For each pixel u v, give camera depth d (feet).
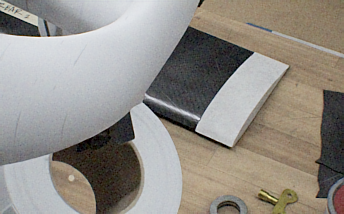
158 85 3.825
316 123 3.792
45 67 1.361
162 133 2.615
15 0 1.671
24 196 2.372
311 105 3.857
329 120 3.795
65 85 1.385
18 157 1.453
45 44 1.366
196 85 3.819
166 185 2.561
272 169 3.634
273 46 4.086
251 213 3.495
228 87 3.818
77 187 3.570
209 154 3.682
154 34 1.493
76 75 1.391
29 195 2.378
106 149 2.654
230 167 3.639
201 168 3.635
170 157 2.598
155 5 1.493
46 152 1.479
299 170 3.631
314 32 5.477
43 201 2.389
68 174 3.611
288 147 3.708
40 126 1.402
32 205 2.373
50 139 1.439
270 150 3.697
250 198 3.541
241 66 3.931
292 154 3.684
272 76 3.900
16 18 4.082
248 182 3.591
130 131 2.299
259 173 3.621
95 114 1.456
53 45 1.371
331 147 3.692
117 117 1.534
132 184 2.586
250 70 3.915
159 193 2.542
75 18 1.630
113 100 1.468
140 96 1.568
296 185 3.583
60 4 1.621
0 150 1.399
